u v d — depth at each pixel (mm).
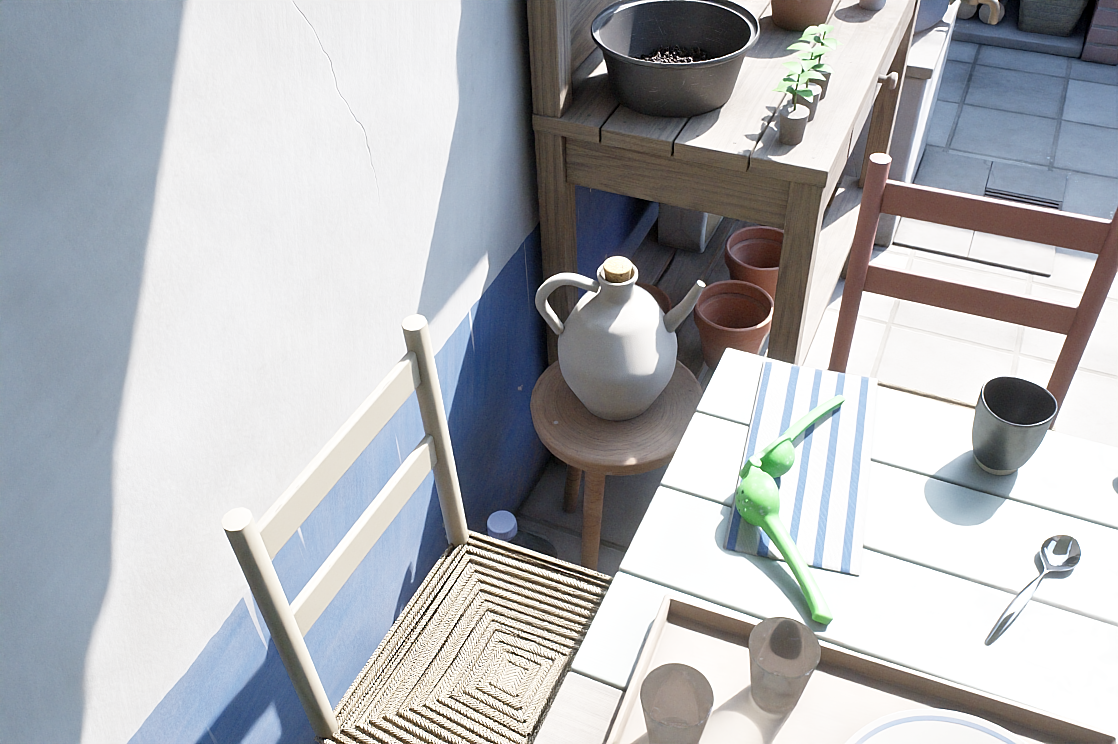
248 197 1083
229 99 1017
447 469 1421
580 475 2032
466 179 1537
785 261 1637
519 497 2134
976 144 3138
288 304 1199
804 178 1521
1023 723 966
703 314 2002
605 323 1557
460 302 1628
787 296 1680
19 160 812
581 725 990
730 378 1340
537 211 1825
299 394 1269
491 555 1516
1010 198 2904
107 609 1045
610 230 2235
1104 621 1058
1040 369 2397
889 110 2328
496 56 1525
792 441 1228
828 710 984
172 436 1069
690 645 1041
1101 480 1192
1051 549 1116
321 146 1179
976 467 1213
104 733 1091
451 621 1440
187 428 1088
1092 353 2431
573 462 1658
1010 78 3438
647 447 1648
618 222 2273
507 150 1644
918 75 2417
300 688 1229
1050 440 1241
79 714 1046
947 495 1183
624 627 1069
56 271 874
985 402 1196
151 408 1028
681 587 1103
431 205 1458
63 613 988
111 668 1074
